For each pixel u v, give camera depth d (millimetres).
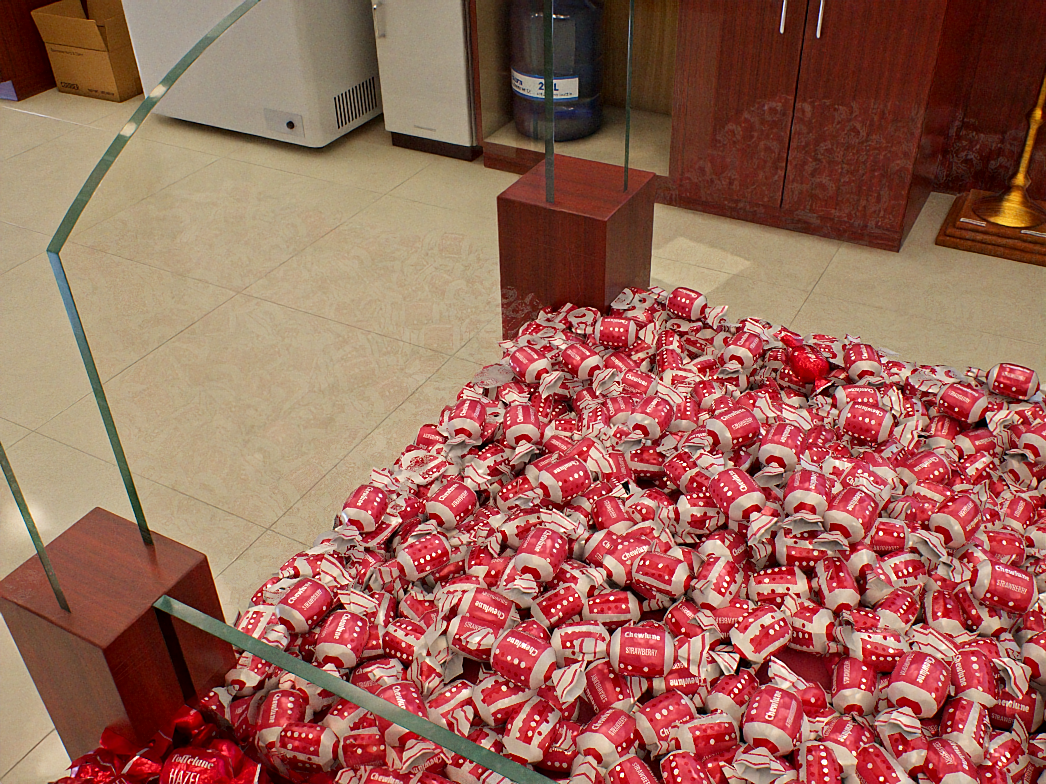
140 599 466
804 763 457
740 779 461
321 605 545
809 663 519
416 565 562
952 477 634
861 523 521
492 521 622
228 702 513
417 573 563
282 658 436
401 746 493
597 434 660
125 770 456
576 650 489
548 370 722
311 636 556
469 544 607
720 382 735
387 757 494
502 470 666
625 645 485
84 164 3198
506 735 484
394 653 545
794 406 694
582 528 580
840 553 536
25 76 3672
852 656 503
